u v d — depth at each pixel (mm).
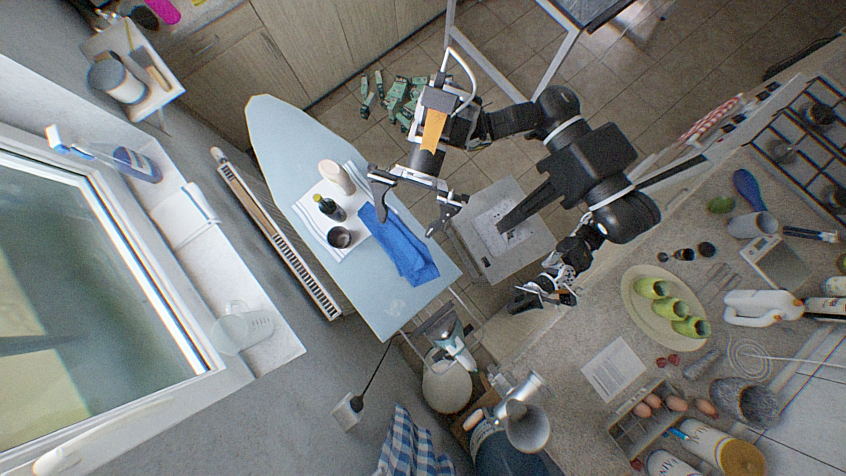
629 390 825
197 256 812
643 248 906
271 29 1331
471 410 1322
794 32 2077
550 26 2090
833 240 882
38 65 636
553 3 1168
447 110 316
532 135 659
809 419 711
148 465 307
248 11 1212
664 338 833
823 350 812
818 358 805
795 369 814
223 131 1581
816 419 702
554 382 830
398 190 1847
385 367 1221
